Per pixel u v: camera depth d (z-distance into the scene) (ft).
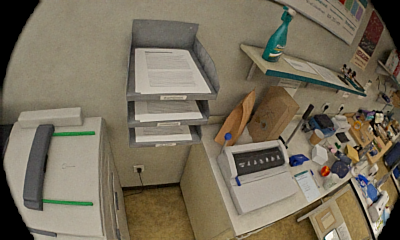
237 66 3.058
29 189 1.271
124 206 4.455
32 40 1.467
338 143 4.522
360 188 3.593
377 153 4.835
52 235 1.191
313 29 2.771
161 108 2.067
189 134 2.403
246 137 3.884
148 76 1.825
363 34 3.049
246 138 3.864
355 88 3.582
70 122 2.213
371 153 4.769
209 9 2.182
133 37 2.160
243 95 3.624
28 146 1.754
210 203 3.356
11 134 1.698
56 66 1.970
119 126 3.271
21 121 1.774
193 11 2.151
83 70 2.229
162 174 5.011
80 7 1.550
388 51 3.858
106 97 2.724
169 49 2.389
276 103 3.229
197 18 2.246
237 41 2.686
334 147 4.529
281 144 3.402
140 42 2.250
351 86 3.537
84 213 1.560
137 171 4.362
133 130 2.216
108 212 2.044
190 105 2.224
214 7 2.174
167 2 1.955
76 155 2.012
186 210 5.264
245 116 3.140
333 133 4.716
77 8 1.539
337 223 4.914
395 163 9.605
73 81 2.278
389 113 10.562
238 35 2.607
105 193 2.131
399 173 8.492
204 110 2.211
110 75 2.473
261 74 3.336
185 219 5.046
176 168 4.964
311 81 2.635
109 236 1.698
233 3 2.180
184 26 2.270
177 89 1.782
